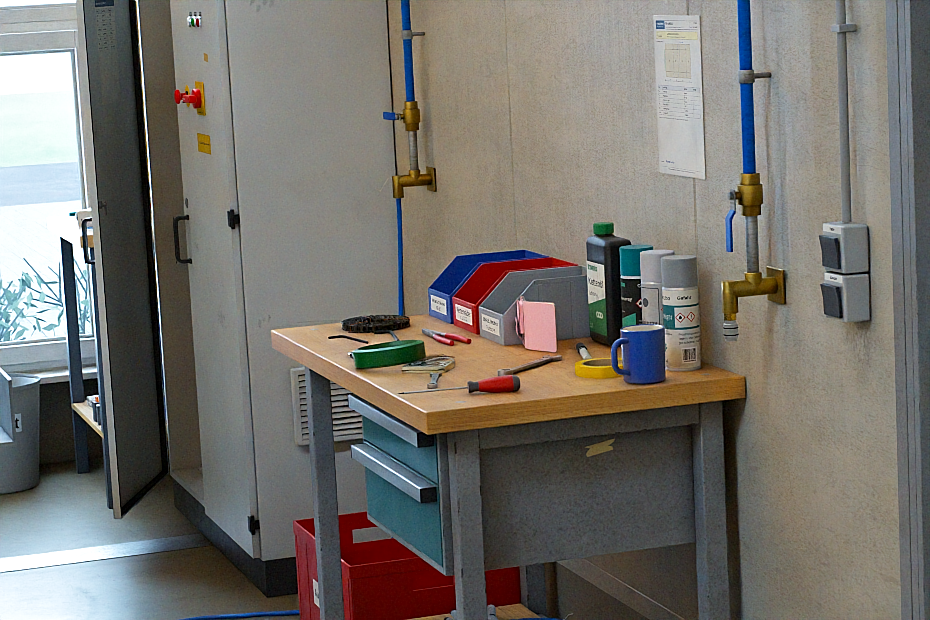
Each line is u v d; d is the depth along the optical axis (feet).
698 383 13.695
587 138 15.864
